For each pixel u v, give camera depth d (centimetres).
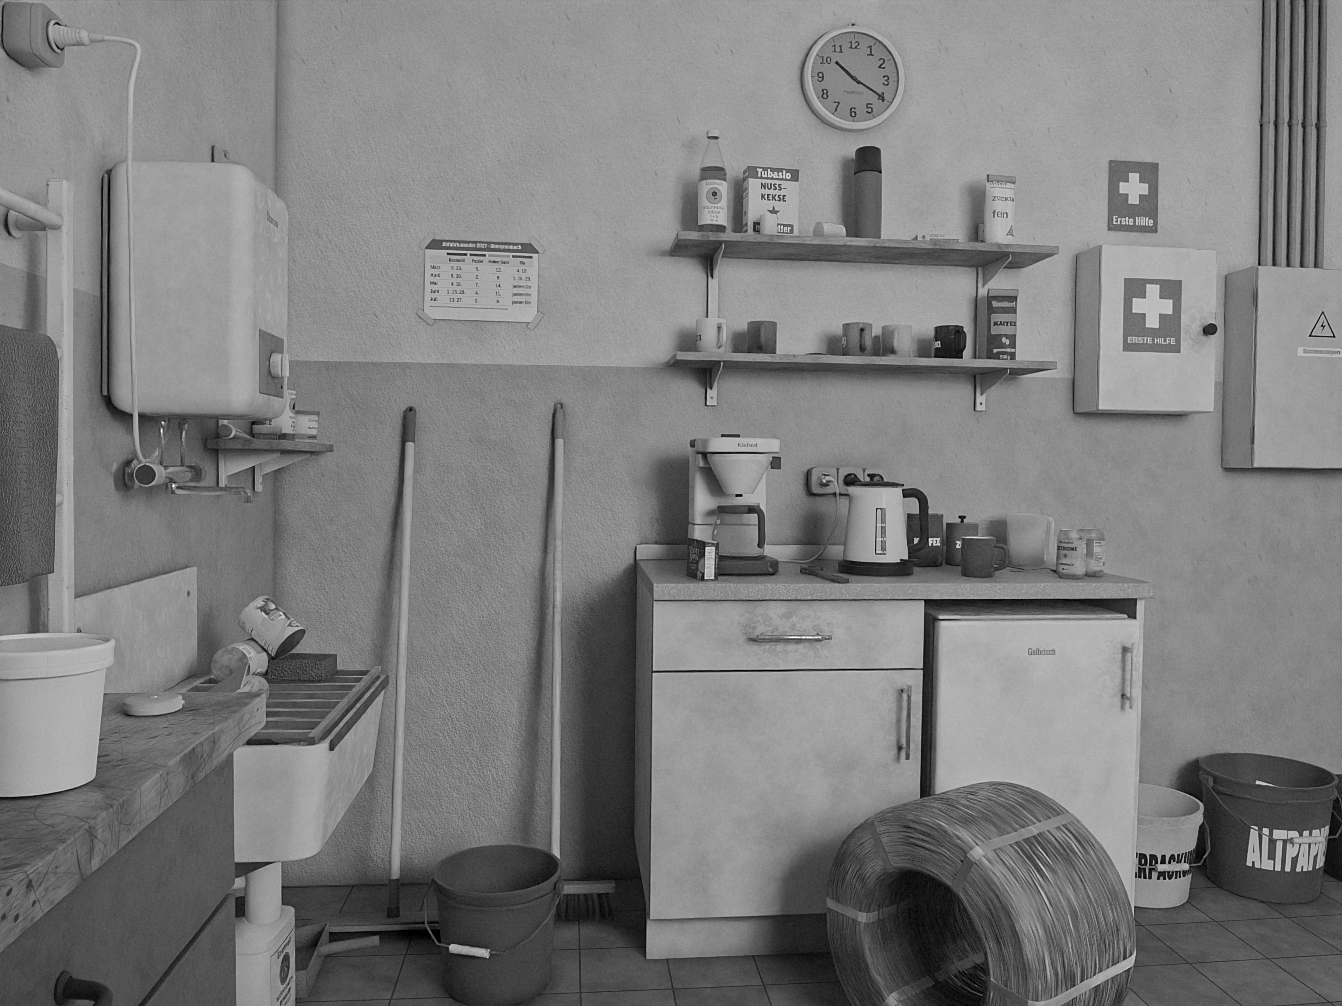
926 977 198.8
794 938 237.4
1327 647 301.0
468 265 271.1
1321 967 230.9
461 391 272.3
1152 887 262.1
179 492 178.5
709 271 276.5
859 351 265.3
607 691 278.6
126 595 173.2
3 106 136.4
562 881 218.5
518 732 276.4
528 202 272.5
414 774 274.0
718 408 279.5
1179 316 277.4
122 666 171.7
